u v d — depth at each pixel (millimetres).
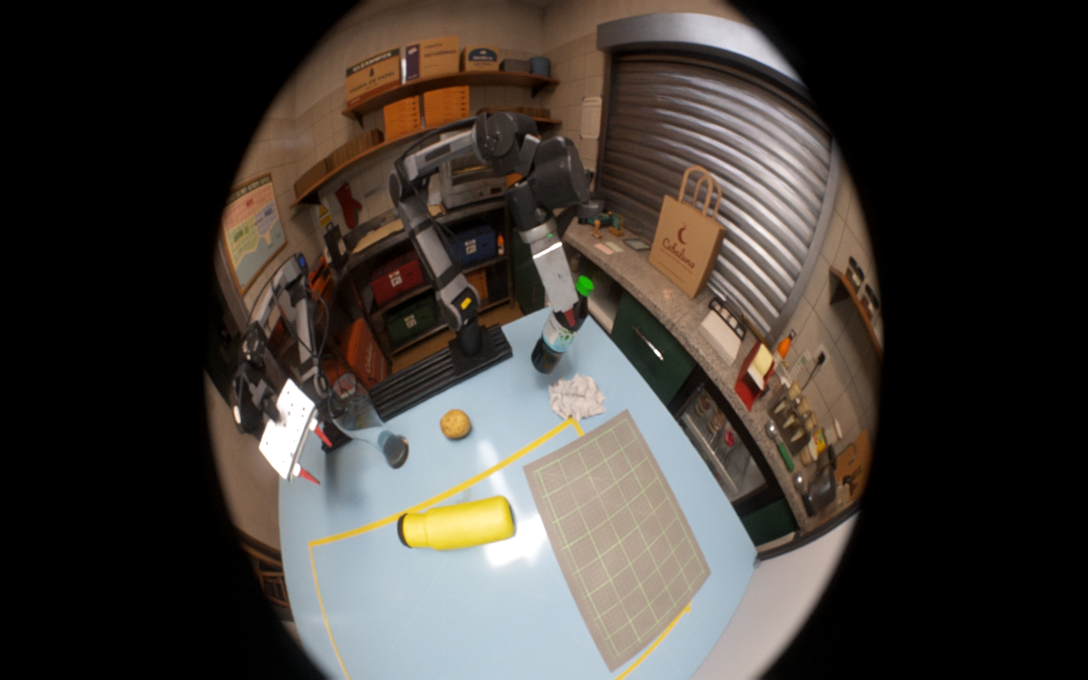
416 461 391
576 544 318
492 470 403
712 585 209
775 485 286
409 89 632
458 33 542
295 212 494
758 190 381
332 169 554
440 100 758
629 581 264
